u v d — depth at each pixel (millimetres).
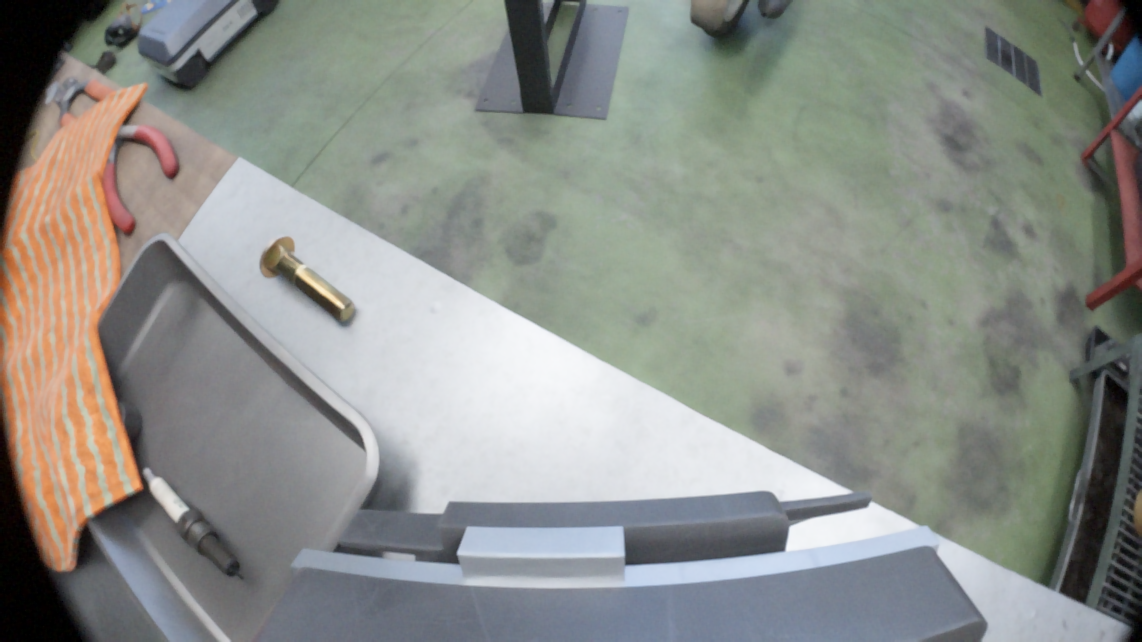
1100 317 1125
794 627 56
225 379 213
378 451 176
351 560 72
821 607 59
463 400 212
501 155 1290
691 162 1276
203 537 171
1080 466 977
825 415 1057
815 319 1131
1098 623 159
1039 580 885
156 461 198
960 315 1131
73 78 330
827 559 68
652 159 1279
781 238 1201
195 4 1329
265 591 180
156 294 224
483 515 77
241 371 215
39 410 186
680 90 1365
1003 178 1288
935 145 1319
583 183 1256
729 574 68
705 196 1241
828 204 1236
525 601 65
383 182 1272
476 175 1270
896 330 1120
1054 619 165
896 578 61
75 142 277
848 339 1114
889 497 990
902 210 1234
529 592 66
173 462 198
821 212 1227
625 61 1407
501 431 207
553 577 69
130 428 193
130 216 244
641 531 74
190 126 1413
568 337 1122
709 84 1374
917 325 1123
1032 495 964
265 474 198
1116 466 867
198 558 182
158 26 1315
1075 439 1004
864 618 55
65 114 302
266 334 190
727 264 1178
